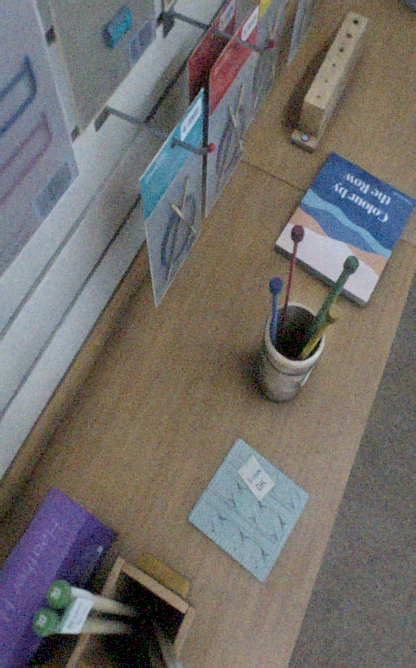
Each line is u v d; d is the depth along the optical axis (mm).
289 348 723
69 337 613
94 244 580
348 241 802
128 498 652
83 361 679
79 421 689
